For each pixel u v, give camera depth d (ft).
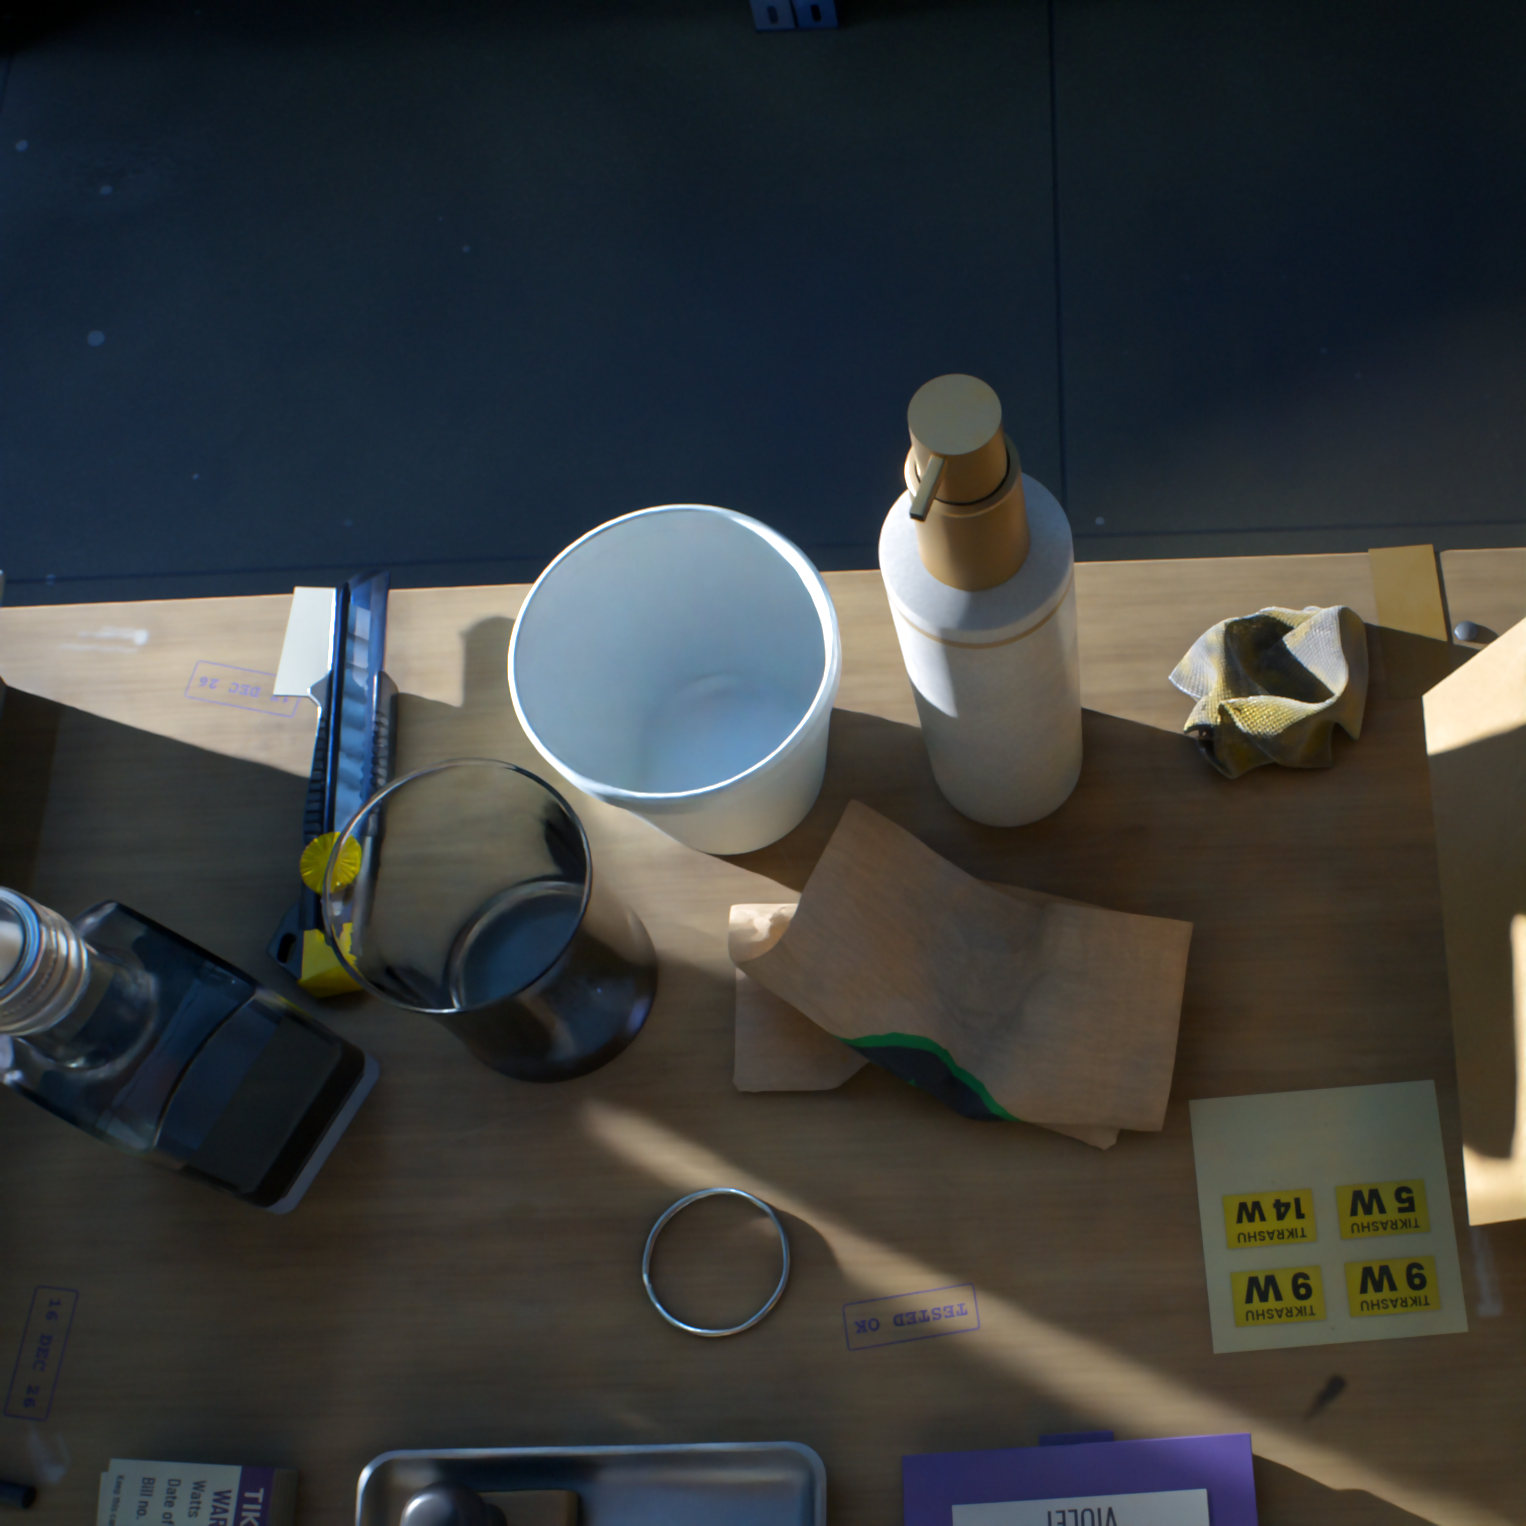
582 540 1.905
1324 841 2.110
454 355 5.434
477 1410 1.943
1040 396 5.345
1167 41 5.716
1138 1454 1.871
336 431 5.367
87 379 5.443
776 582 1.967
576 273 5.509
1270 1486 1.903
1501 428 5.280
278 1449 1.935
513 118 5.687
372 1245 1.997
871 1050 1.932
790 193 5.577
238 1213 2.011
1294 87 5.653
